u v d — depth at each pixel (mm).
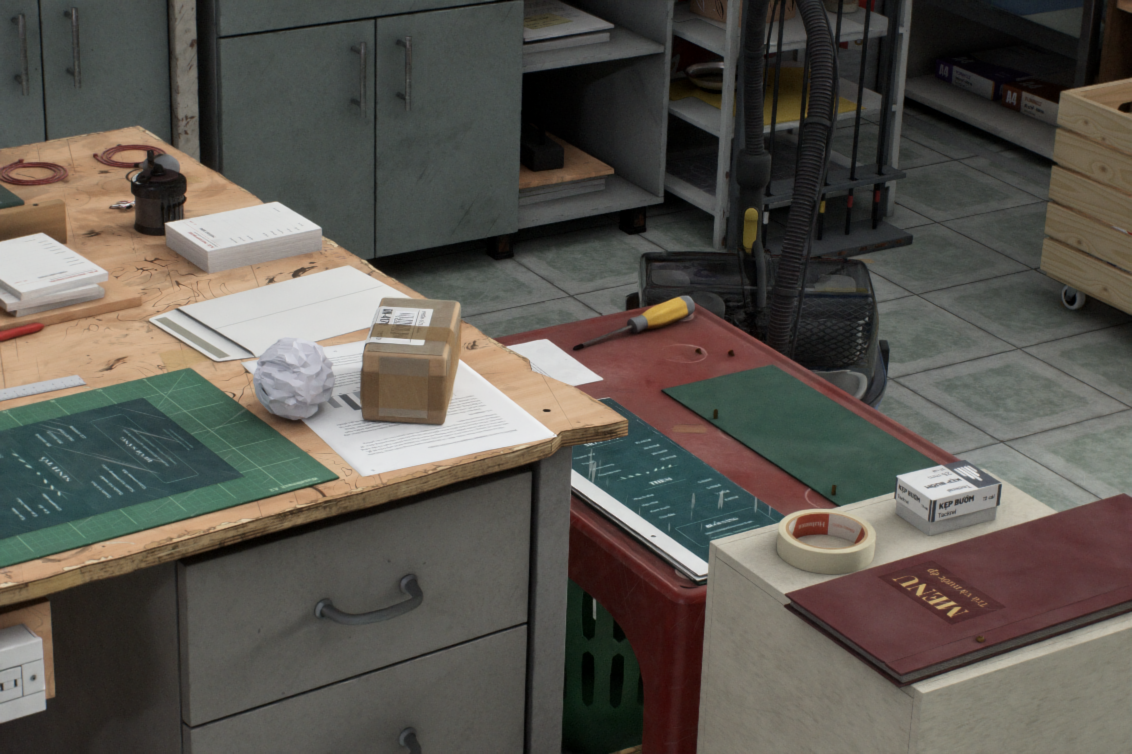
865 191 5439
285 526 2310
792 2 5137
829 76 3499
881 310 4814
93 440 2421
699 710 2641
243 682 2400
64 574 2185
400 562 2462
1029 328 4755
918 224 5260
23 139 4333
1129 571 2498
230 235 2874
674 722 2752
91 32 4329
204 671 2368
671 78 5731
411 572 2475
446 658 2542
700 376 3250
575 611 3226
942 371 4554
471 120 4776
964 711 2340
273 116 4546
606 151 5245
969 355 4626
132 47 4380
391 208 4751
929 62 6095
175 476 2355
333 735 2490
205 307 2733
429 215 4803
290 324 2697
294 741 2463
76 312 2699
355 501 2345
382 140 4687
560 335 3360
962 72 5978
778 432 3093
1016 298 4894
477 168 4823
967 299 4881
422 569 2482
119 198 3053
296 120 4574
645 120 5096
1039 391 4486
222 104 4483
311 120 4591
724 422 3115
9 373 2567
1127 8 5330
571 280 4904
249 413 2490
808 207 3468
